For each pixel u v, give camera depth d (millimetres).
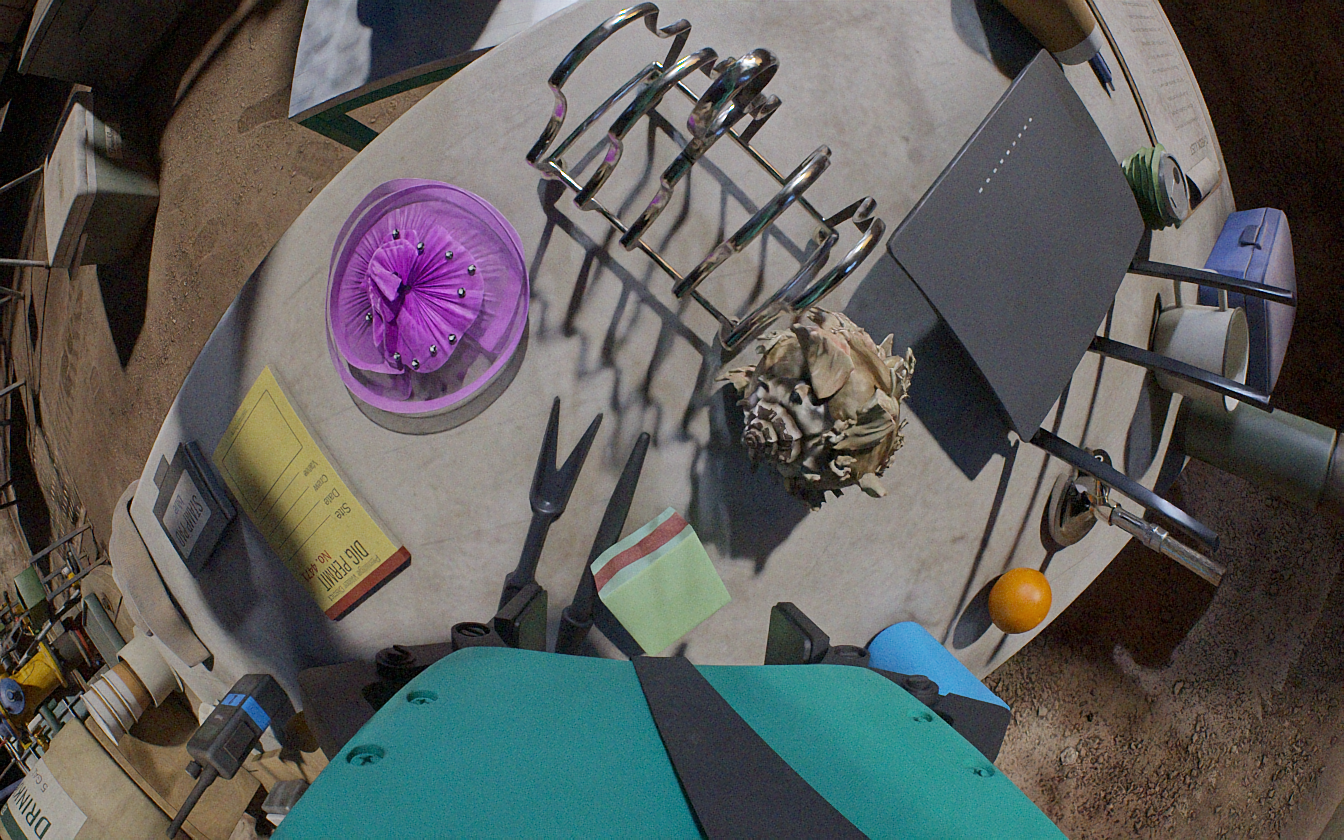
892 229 210
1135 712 400
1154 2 146
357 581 229
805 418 152
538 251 201
